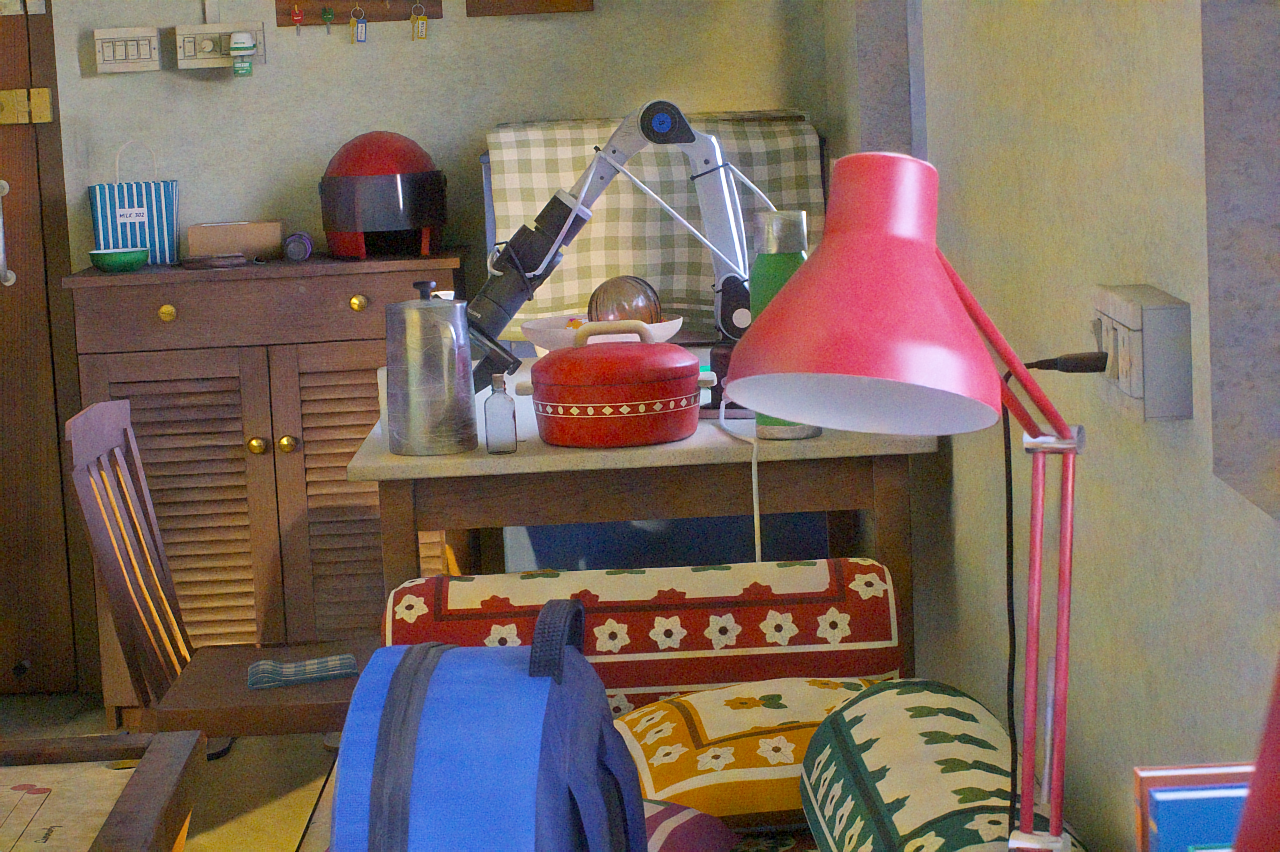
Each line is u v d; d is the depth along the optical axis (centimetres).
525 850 179.1
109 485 406.7
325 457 557.1
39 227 586.7
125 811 311.8
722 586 338.2
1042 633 293.6
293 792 509.9
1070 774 278.2
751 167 529.3
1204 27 195.7
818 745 274.0
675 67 583.1
